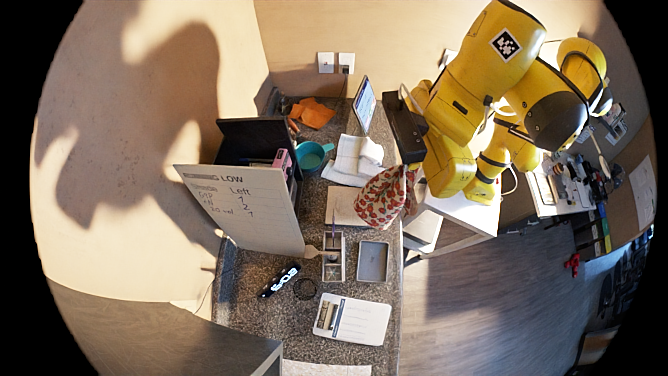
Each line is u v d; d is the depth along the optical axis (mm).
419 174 1190
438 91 199
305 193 734
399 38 675
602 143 785
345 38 699
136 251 225
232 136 513
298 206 696
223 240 565
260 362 180
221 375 117
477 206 723
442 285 1351
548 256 1369
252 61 665
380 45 717
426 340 1130
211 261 497
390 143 855
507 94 199
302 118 887
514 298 1213
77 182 100
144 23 160
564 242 1420
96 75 102
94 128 128
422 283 1367
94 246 123
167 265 310
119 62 144
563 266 1270
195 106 404
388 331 506
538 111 151
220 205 408
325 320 514
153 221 285
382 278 592
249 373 142
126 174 215
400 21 605
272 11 575
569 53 135
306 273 597
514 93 183
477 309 1218
